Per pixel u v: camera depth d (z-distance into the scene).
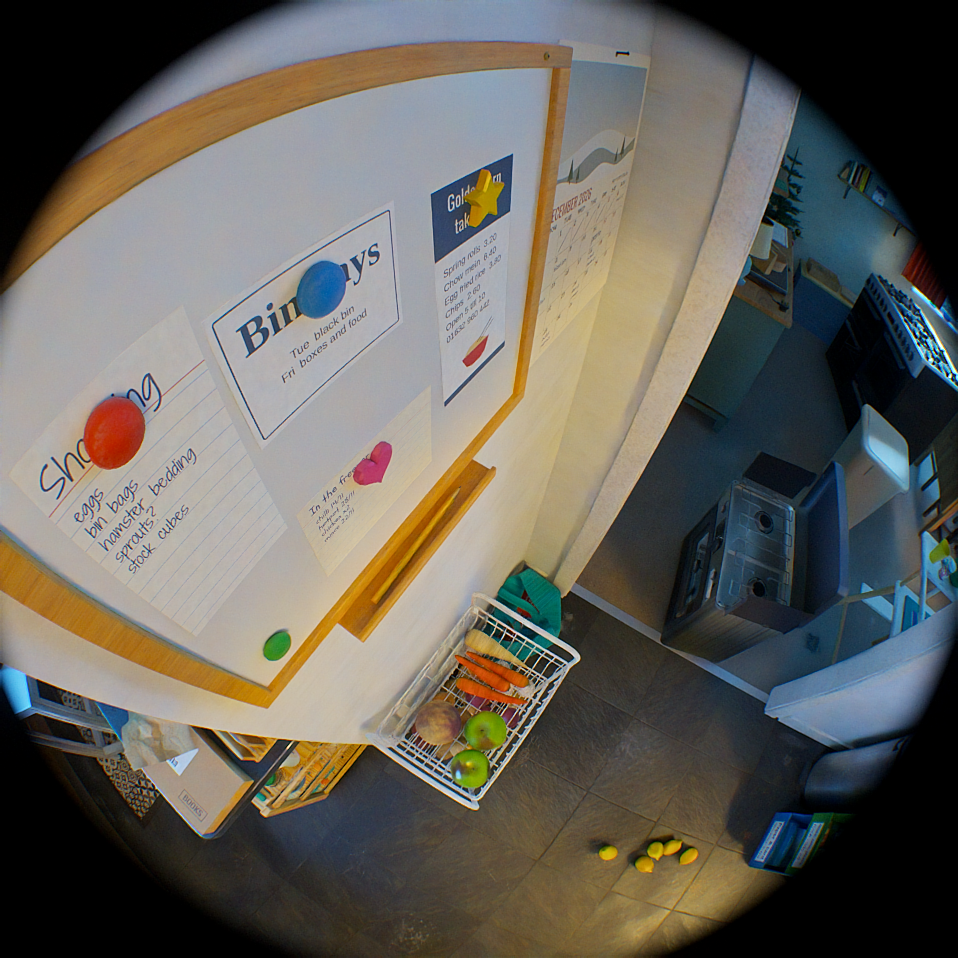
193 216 0.128
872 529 1.919
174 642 0.233
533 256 0.407
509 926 1.025
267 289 0.183
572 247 0.502
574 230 0.479
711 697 1.512
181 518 0.203
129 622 0.189
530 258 0.410
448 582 0.846
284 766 0.904
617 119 0.401
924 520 1.952
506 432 0.676
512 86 0.227
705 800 1.275
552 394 0.807
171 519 0.196
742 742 1.392
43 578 0.123
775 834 1.072
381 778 1.357
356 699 0.714
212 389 0.186
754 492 1.478
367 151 0.180
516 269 0.397
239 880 1.035
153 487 0.177
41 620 0.138
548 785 1.357
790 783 1.251
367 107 0.160
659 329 0.733
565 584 1.643
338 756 1.132
